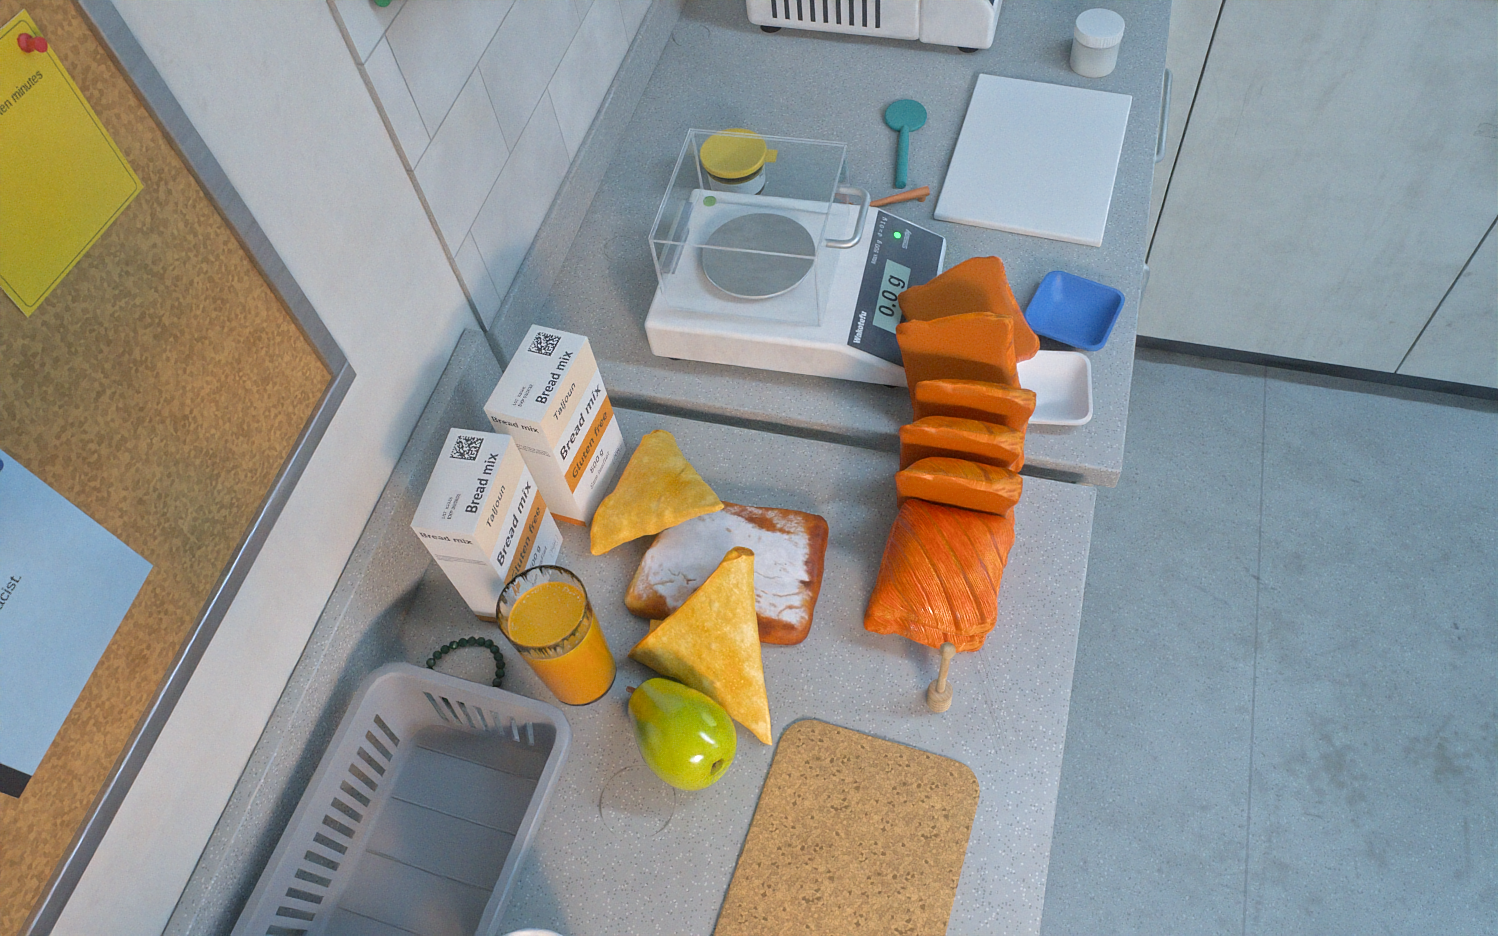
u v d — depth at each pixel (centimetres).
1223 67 156.7
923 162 121.0
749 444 103.1
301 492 81.5
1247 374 216.4
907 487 90.4
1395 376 210.7
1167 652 187.8
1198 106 163.1
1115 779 177.2
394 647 94.6
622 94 123.7
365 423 88.1
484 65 94.7
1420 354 194.9
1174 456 207.7
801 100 127.6
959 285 101.1
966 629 87.0
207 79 65.2
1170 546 198.1
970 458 91.8
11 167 52.6
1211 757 178.0
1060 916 167.0
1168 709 182.6
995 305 100.6
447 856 84.9
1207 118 164.5
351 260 82.4
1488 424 207.1
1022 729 87.4
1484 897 164.5
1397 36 146.5
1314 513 199.7
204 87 65.1
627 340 110.5
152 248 62.1
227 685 77.0
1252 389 214.5
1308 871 168.0
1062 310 108.9
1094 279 110.9
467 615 95.7
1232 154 168.8
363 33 77.7
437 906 83.0
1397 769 175.1
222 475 71.2
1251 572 194.4
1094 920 166.4
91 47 55.9
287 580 81.7
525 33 100.7
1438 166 161.8
